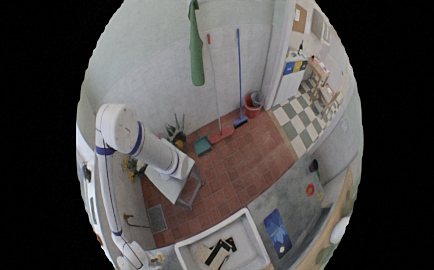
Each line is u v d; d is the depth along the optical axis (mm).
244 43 1342
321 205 701
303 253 504
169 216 1569
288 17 899
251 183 1751
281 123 2145
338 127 803
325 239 263
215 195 1701
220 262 786
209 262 791
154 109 1387
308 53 1972
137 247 400
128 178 1384
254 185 1735
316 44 1795
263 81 2017
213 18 957
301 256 493
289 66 1616
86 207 318
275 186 845
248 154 1930
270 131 2082
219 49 1275
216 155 1940
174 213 1590
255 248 839
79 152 428
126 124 311
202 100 1730
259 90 2203
